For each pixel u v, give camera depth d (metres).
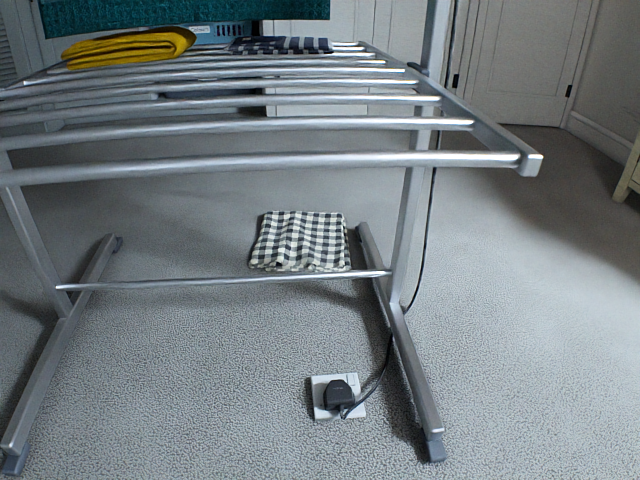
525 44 1.708
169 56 0.577
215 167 0.249
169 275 0.914
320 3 0.570
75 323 0.746
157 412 0.619
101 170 0.242
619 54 1.527
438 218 1.147
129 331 0.765
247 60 0.561
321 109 1.837
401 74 0.522
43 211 1.160
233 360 0.716
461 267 0.955
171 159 0.246
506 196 1.279
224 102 0.376
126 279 0.898
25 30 1.485
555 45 1.714
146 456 0.554
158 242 1.025
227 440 0.585
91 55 0.570
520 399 0.644
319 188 1.290
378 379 0.667
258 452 0.571
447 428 0.604
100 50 0.556
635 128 1.507
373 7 1.576
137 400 0.636
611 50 1.572
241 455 0.566
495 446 0.573
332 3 1.554
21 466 0.506
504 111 1.916
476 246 1.031
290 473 0.545
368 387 0.672
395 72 0.519
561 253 1.010
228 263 0.956
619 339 0.748
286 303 0.845
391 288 0.754
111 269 0.927
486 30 1.662
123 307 0.821
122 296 0.849
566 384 0.664
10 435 0.507
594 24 1.647
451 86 1.819
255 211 1.162
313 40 0.650
